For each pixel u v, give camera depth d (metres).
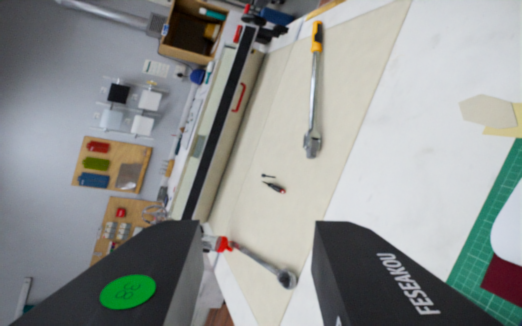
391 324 0.062
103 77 2.898
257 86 1.271
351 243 0.089
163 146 3.208
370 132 0.577
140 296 0.069
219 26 2.766
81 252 3.249
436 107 0.460
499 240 0.198
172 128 3.188
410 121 0.498
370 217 0.520
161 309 0.066
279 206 0.818
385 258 0.082
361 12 0.716
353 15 0.744
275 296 0.717
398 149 0.505
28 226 3.052
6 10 2.601
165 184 3.273
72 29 2.755
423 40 0.520
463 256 0.366
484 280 0.338
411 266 0.079
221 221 1.220
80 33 2.778
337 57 0.756
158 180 3.279
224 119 1.148
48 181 3.002
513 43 0.384
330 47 0.801
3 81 2.714
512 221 0.190
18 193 2.958
